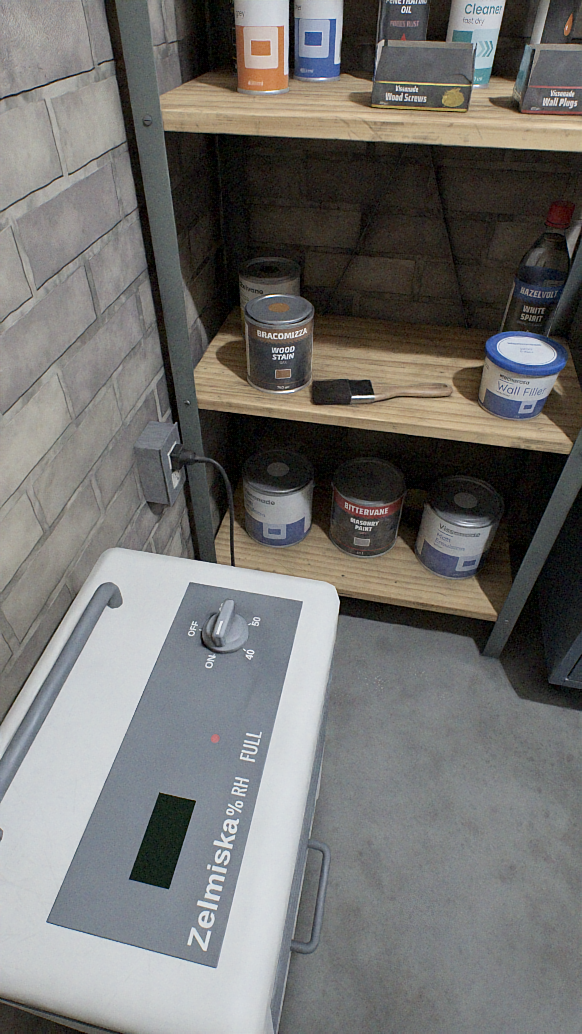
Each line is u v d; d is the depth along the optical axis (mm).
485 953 863
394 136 625
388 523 1176
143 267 784
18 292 539
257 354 888
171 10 755
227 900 398
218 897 399
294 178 988
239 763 465
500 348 849
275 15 664
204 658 533
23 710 499
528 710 1139
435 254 1025
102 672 525
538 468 1289
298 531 1241
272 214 1036
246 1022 357
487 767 1059
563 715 1132
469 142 615
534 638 1258
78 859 416
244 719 491
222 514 1391
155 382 881
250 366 919
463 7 697
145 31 604
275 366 890
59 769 463
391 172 952
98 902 397
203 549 1174
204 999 362
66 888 403
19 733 446
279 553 1245
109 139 654
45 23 521
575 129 589
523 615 1301
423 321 1113
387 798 1020
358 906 905
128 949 380
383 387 914
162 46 745
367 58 857
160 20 730
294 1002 823
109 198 672
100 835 427
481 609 1140
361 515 1150
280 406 901
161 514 989
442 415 885
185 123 658
